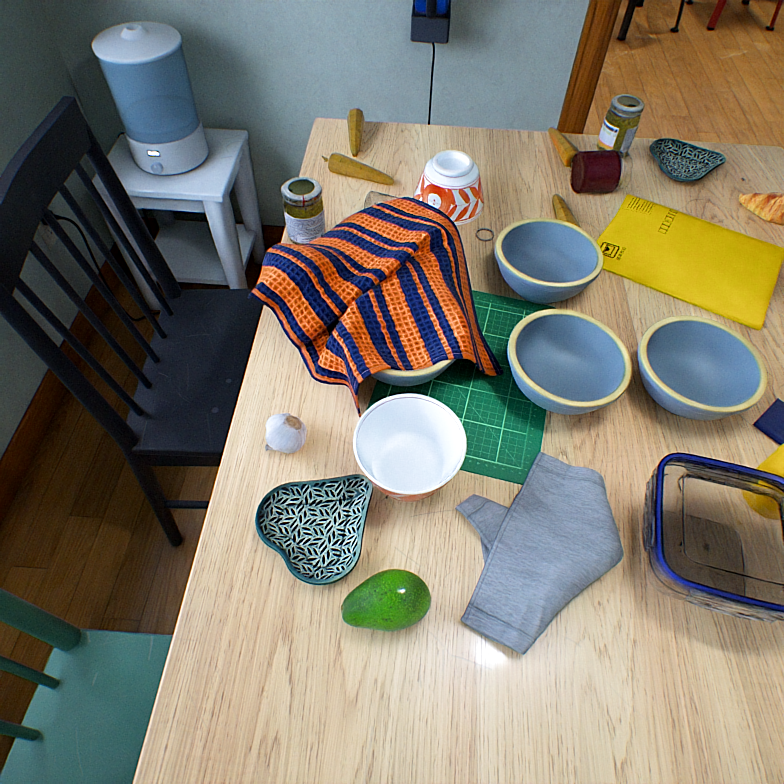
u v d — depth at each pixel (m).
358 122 1.096
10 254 0.782
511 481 0.694
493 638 0.588
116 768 0.768
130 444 1.038
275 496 0.659
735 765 0.535
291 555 0.621
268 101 1.625
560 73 1.517
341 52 1.510
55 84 1.541
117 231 1.064
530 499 0.672
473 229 0.965
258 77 1.574
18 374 1.472
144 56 1.296
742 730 0.551
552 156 1.095
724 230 0.964
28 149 0.842
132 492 1.492
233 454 0.708
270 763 0.526
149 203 1.540
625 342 0.830
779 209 0.974
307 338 0.773
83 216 0.964
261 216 1.938
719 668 0.583
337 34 1.476
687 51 3.004
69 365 0.877
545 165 1.077
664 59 2.945
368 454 0.672
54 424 1.602
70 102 0.918
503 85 1.550
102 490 1.492
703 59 2.957
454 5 1.408
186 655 0.576
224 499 0.673
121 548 1.406
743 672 0.581
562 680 0.572
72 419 1.613
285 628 0.593
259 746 0.533
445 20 1.358
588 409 0.684
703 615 0.612
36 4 1.446
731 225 0.990
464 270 0.846
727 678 0.577
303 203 0.848
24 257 0.816
